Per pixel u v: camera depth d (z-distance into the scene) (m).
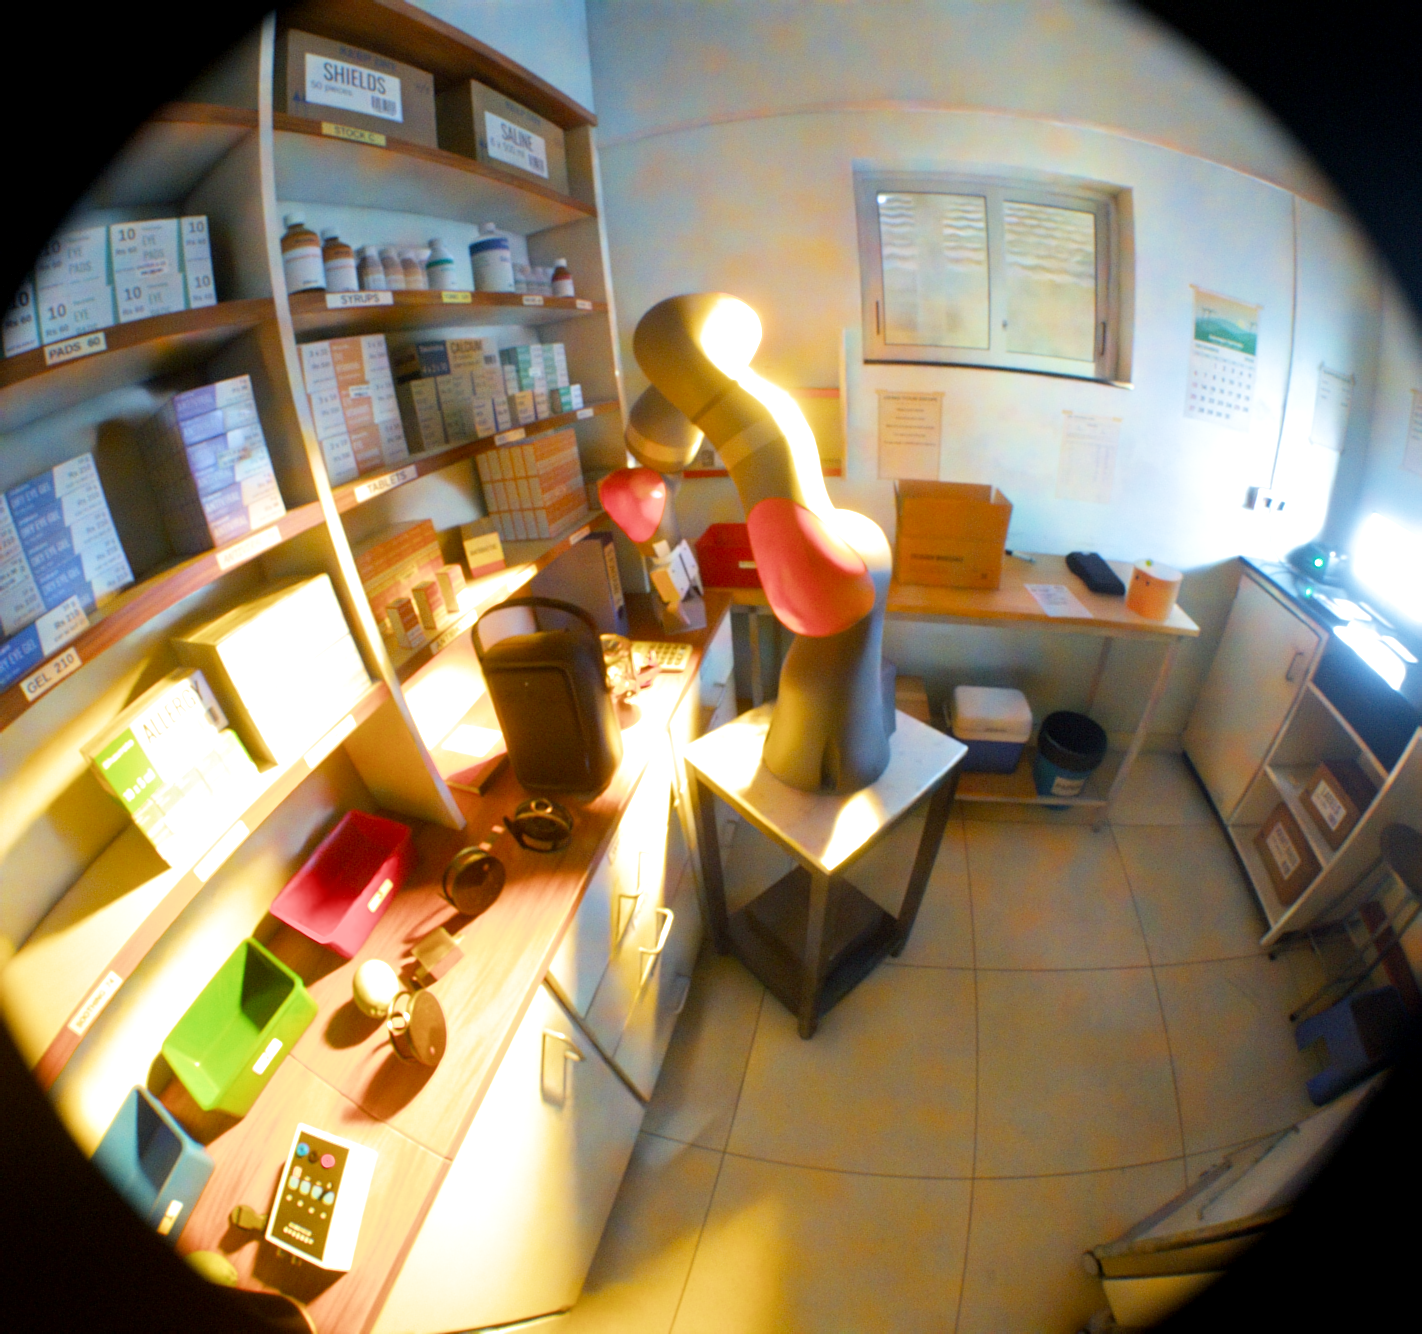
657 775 0.973
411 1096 0.413
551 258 1.017
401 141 0.423
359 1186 0.304
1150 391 1.219
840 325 1.423
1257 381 1.038
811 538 0.687
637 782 0.852
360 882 0.669
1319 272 0.716
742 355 0.742
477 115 0.539
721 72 1.011
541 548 0.989
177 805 0.351
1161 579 1.111
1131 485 1.400
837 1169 0.887
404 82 0.388
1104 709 1.854
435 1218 0.334
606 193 1.318
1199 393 1.153
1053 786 1.674
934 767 0.915
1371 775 0.956
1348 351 0.799
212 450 0.360
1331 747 1.071
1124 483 1.406
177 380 0.390
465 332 0.893
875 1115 0.989
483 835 0.755
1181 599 1.527
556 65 0.901
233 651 0.412
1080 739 1.738
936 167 1.109
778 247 1.328
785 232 1.296
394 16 0.294
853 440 1.614
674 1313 0.612
